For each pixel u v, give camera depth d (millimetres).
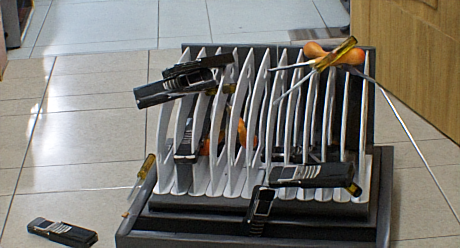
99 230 1685
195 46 1770
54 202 1792
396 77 2165
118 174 1893
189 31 2745
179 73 1563
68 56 2589
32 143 2054
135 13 2944
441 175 1822
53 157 1982
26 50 2658
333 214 1516
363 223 1512
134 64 2501
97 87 2354
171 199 1570
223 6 2969
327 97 1554
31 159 1977
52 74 2460
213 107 1707
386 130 2033
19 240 1661
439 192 1757
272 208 1532
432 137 1988
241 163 1655
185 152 1552
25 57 2601
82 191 1830
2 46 2531
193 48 1773
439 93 1975
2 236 1677
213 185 1565
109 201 1787
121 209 1755
